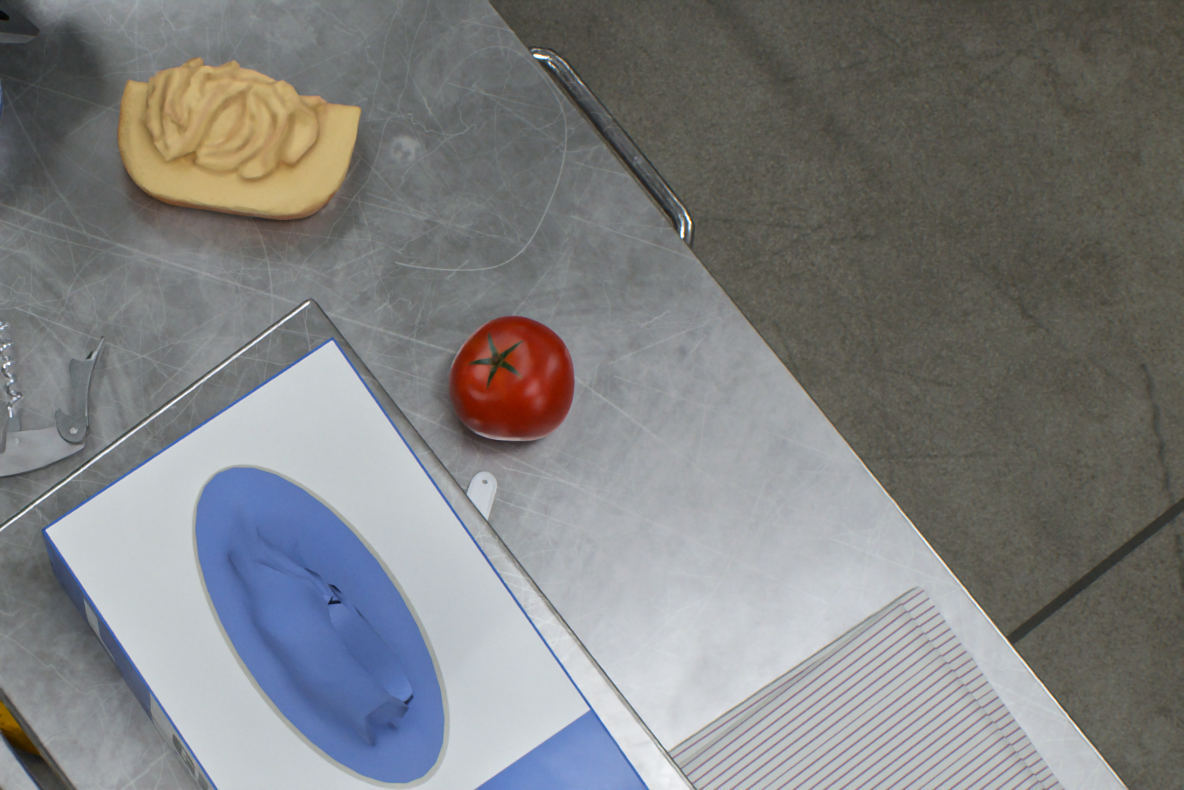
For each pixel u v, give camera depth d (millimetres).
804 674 1446
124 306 1500
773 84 2427
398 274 1504
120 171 1516
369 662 923
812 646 1462
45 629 1037
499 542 1044
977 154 2413
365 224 1510
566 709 955
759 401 1489
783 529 1475
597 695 1032
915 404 2367
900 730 1440
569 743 953
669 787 1025
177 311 1500
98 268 1505
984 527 2345
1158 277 2390
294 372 980
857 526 1475
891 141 2416
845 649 1449
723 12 2440
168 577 965
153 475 972
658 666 1460
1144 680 2318
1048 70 2429
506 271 1504
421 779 950
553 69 1620
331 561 960
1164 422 2364
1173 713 2313
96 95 1525
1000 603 2332
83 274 1504
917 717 1441
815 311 2384
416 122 1522
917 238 2398
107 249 1507
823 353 2377
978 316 2383
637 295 1502
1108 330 2381
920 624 1452
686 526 1475
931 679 1445
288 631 946
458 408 1453
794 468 1482
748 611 1466
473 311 1500
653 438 1485
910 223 2401
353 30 1533
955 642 1450
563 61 1619
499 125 1522
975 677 1446
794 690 1444
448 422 1487
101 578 965
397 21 1534
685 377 1492
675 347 1496
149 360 1494
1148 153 2413
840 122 2419
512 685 957
